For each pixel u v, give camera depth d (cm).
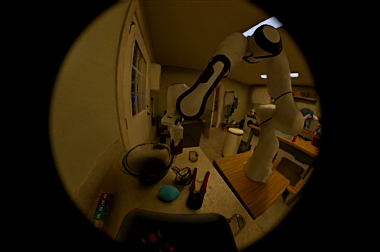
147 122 152.6
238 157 50.3
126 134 57.2
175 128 38.6
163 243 8.0
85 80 17.4
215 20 64.3
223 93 343.1
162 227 10.6
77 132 15.8
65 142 10.7
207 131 270.1
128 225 7.6
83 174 15.1
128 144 59.5
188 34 101.7
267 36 11.5
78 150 15.4
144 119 127.8
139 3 29.4
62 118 10.0
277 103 21.2
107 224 9.7
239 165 42.7
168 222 10.3
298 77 99.7
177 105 27.0
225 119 360.3
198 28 85.3
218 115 368.5
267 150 26.9
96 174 20.3
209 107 254.3
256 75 214.8
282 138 75.7
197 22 73.1
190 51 160.5
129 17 27.4
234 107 320.3
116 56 33.9
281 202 50.9
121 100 48.2
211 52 153.7
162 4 43.2
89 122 22.0
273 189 22.0
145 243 6.8
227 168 41.3
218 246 6.3
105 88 31.0
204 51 154.1
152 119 204.7
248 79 280.3
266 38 12.1
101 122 29.9
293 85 152.9
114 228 9.6
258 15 34.2
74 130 14.5
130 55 52.1
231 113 376.6
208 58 186.1
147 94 146.2
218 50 22.6
